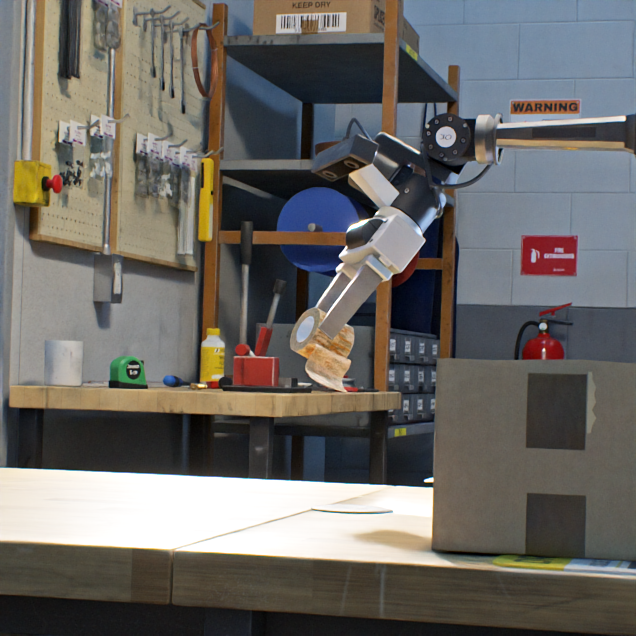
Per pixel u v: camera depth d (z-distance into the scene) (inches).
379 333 183.52
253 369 144.16
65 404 139.69
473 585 53.37
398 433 190.37
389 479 246.37
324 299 79.88
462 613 53.42
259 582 55.02
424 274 240.87
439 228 245.17
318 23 189.59
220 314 198.63
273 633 56.88
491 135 78.89
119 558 56.19
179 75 179.56
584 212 241.07
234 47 189.75
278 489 85.19
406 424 202.19
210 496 79.17
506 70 244.44
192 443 184.19
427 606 53.69
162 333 179.31
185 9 180.99
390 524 67.42
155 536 59.80
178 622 57.68
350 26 188.52
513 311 242.96
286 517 69.68
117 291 161.29
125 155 164.76
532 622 52.89
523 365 56.49
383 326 183.44
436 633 55.57
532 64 243.58
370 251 77.97
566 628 52.64
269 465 136.50
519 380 56.48
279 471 225.02
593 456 55.81
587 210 240.98
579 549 55.82
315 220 188.72
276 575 54.89
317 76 206.63
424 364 213.40
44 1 146.27
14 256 143.20
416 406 205.14
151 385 156.74
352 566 54.31
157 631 57.85
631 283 239.16
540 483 56.17
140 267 172.47
